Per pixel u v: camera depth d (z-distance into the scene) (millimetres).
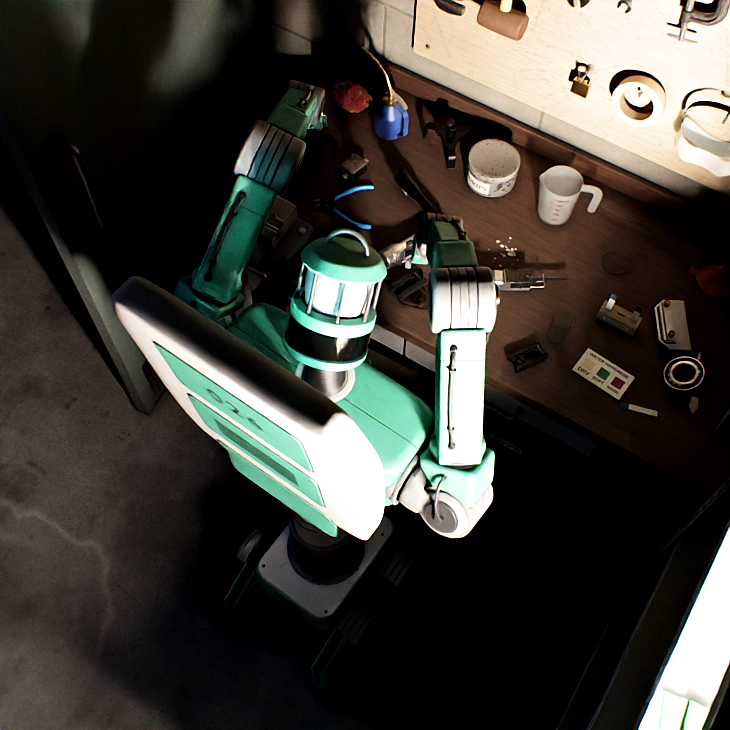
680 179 2118
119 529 2730
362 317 1403
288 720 2489
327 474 1259
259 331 1578
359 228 2161
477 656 2579
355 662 2564
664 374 1974
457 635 2605
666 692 1236
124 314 1213
